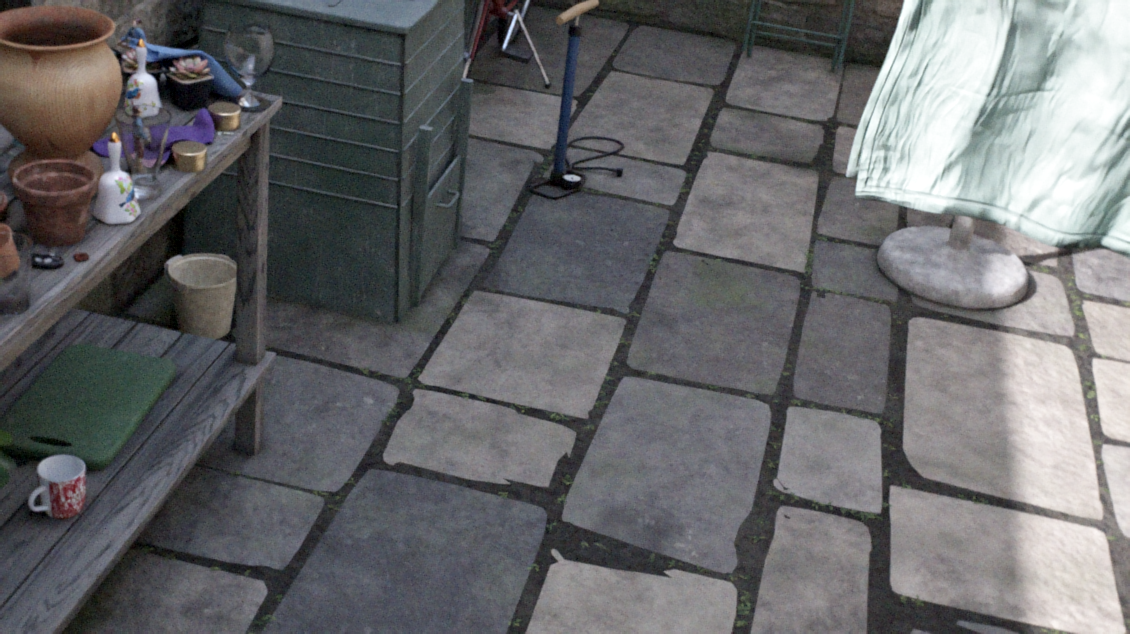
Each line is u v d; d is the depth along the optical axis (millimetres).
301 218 3966
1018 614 3247
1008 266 4604
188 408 3158
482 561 3204
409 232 4007
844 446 3748
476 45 4920
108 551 2736
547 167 5033
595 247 4555
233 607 2995
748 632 3101
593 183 4961
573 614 3089
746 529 3407
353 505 3324
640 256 4537
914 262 4558
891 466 3695
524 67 5836
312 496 3337
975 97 1224
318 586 3077
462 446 3568
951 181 1259
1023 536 3498
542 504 3405
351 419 3614
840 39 6121
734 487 3544
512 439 3616
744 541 3367
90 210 2559
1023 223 1283
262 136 3074
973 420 3924
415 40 3791
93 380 3160
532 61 5904
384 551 3197
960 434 3857
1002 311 4480
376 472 3440
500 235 4558
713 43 6335
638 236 4653
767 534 3399
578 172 4997
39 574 2662
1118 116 1214
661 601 3156
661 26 6454
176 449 3029
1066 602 3301
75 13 2563
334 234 3964
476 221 4621
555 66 5884
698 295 4359
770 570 3286
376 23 3687
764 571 3281
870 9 6221
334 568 3132
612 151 5191
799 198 5039
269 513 3268
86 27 2556
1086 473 3762
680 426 3746
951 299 4456
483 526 3310
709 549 3328
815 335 4228
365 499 3347
